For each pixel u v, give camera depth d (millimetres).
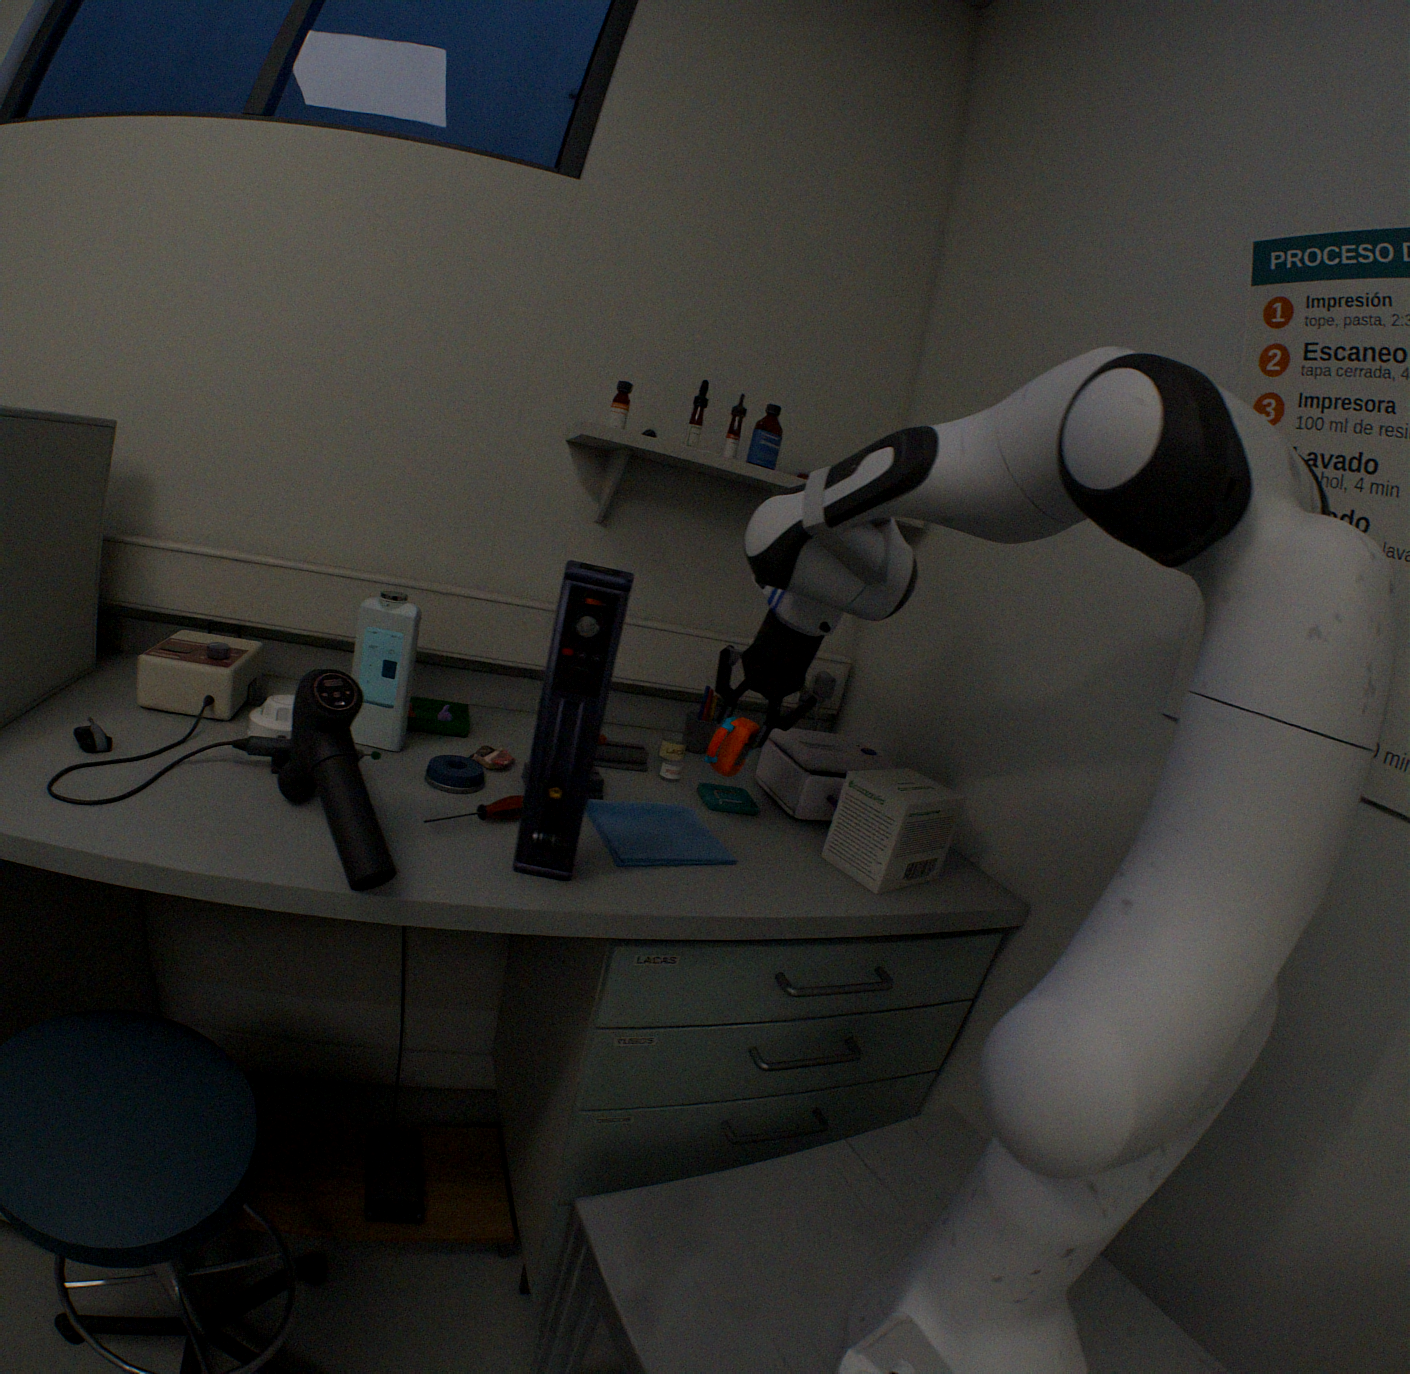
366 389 982
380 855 559
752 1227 494
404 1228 905
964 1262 336
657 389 1121
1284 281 546
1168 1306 466
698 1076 763
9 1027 544
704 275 1088
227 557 938
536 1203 859
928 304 1221
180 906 1068
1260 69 501
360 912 568
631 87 954
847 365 1207
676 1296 414
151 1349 538
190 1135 494
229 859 547
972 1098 855
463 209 945
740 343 1140
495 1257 973
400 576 1068
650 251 1051
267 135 805
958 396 1128
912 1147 613
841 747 1041
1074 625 853
